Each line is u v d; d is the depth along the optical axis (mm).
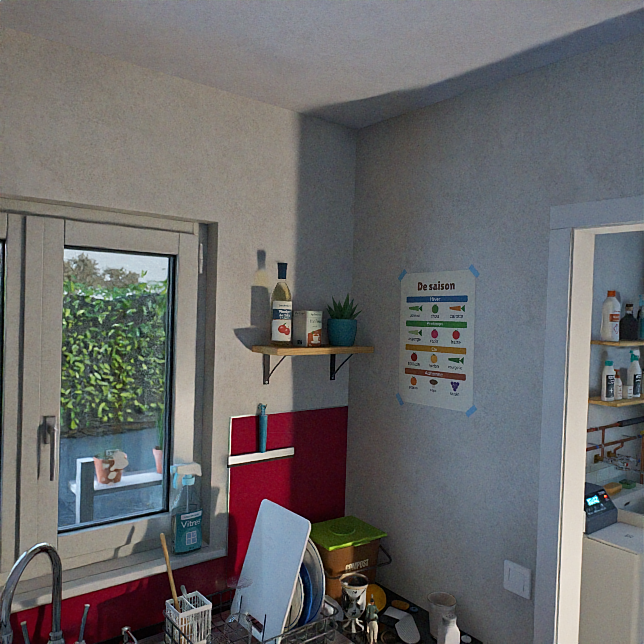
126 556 1689
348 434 2112
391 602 1829
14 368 1473
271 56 1511
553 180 1492
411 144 1884
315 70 1591
